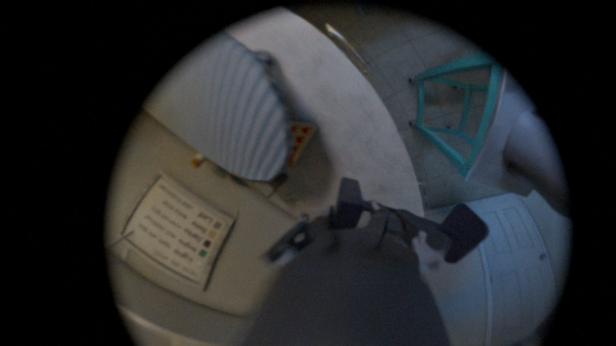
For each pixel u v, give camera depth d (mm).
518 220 387
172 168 146
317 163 282
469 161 184
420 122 457
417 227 71
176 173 165
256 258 418
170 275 134
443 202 1154
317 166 291
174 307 96
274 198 466
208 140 117
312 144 232
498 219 606
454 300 697
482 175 170
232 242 352
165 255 134
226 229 326
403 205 345
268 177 214
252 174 210
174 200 169
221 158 165
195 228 237
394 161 228
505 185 136
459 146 551
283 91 118
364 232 65
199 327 117
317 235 78
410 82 319
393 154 213
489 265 567
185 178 200
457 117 371
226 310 269
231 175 359
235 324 231
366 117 158
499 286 410
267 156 165
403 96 429
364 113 151
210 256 266
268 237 476
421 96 311
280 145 145
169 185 146
